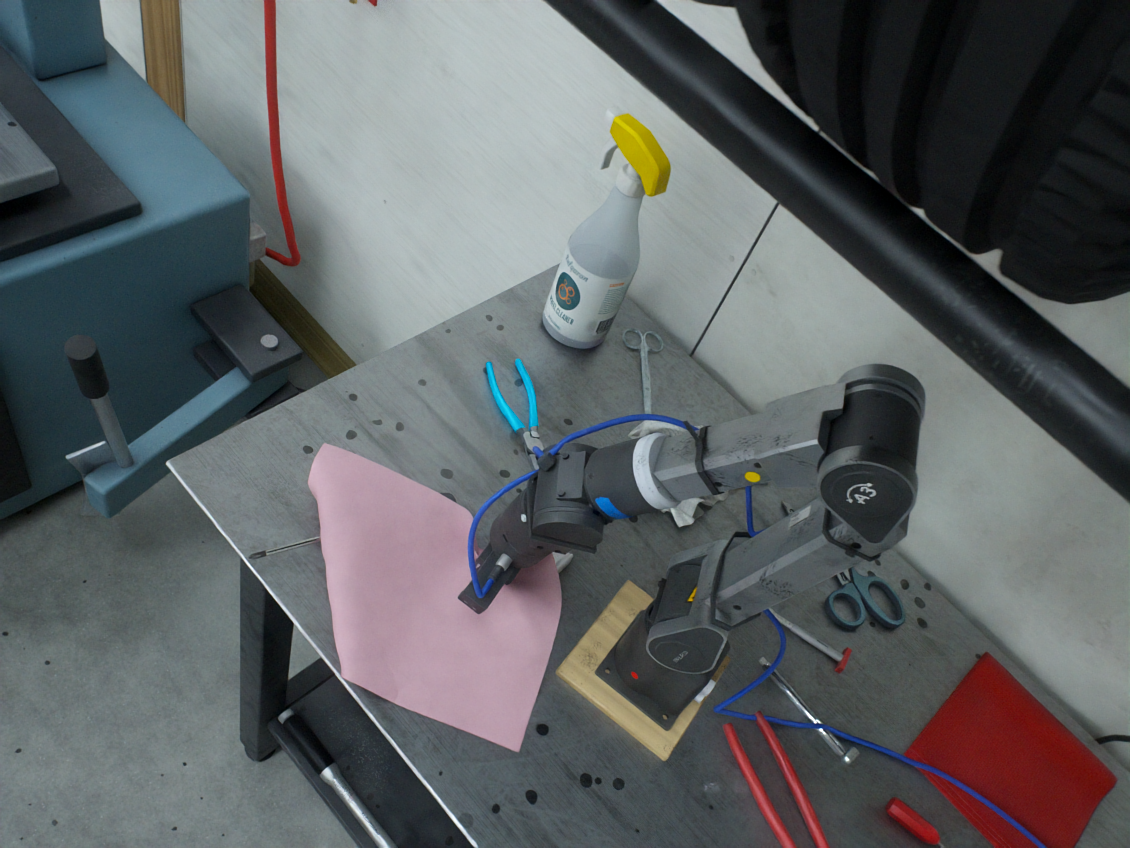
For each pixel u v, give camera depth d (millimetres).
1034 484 1024
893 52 288
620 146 1021
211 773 1614
